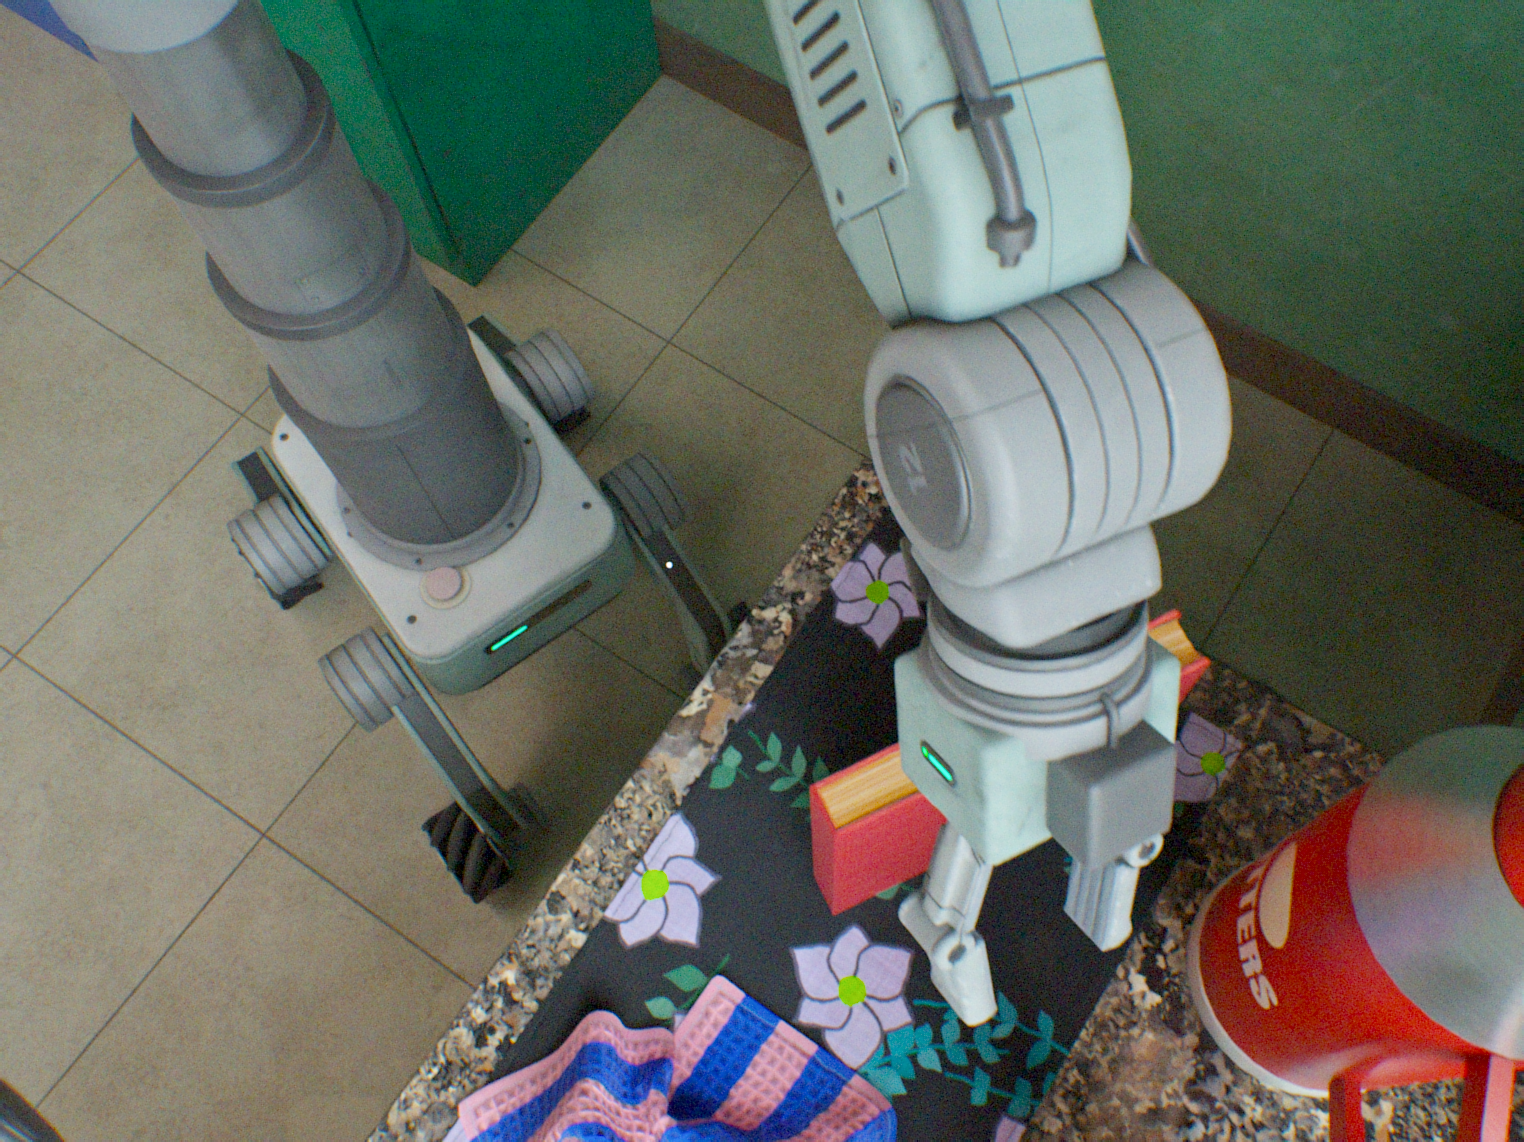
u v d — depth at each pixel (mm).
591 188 2019
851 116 356
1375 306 1643
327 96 925
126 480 1852
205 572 1800
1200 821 833
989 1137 768
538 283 1959
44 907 1643
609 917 816
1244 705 859
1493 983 505
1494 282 1515
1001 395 339
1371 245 1571
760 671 873
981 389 339
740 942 809
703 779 846
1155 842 495
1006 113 330
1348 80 1415
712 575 1786
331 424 1157
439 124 1703
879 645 877
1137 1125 770
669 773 849
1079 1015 791
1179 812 833
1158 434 353
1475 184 1428
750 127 2055
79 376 1913
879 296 379
